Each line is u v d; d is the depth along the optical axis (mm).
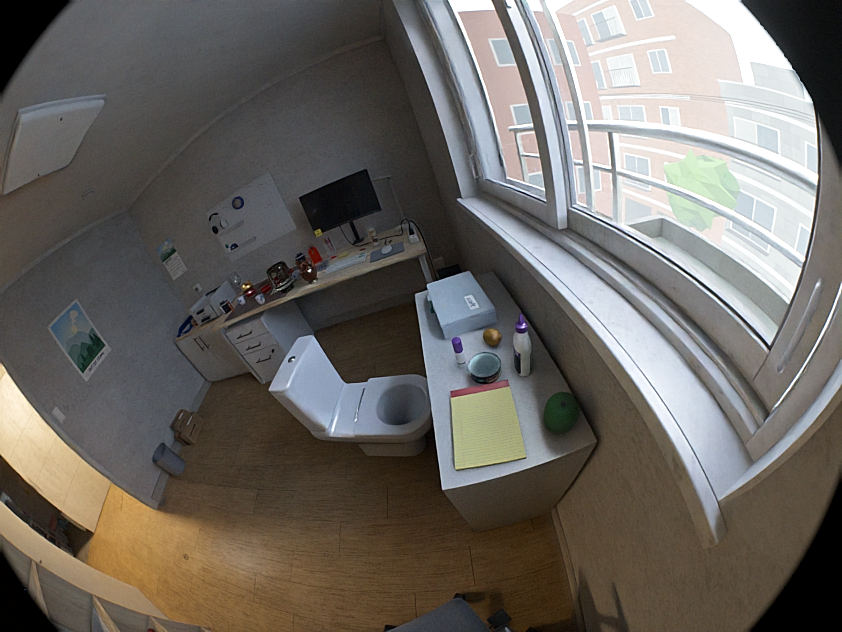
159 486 1413
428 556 867
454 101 915
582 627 342
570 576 557
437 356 777
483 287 978
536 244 643
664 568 143
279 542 1036
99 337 1270
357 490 1232
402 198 1988
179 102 844
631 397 280
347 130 1638
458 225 1630
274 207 1920
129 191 1400
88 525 851
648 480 250
